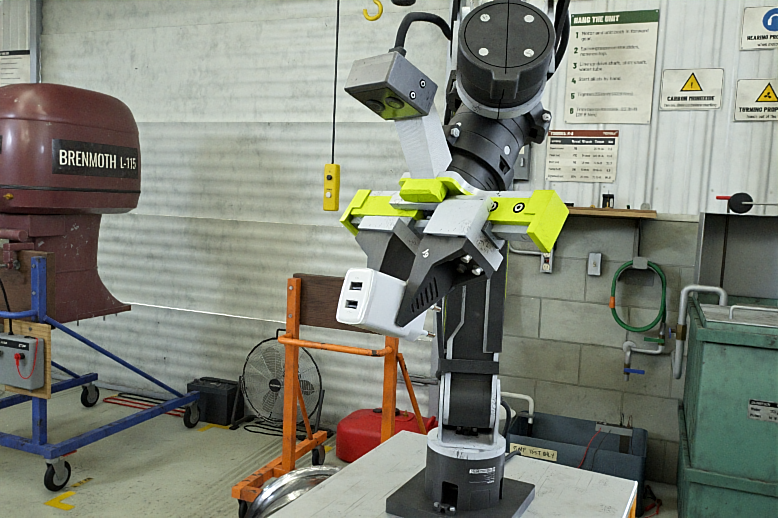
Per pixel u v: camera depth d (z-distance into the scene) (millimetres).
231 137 3779
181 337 3974
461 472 765
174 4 3900
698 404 2151
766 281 2773
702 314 2271
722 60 2906
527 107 454
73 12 4184
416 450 984
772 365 2062
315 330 3638
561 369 3254
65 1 4204
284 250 3687
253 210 3764
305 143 3616
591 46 3091
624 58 3042
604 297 3156
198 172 3885
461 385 766
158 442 3341
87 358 4260
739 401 2104
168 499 2735
